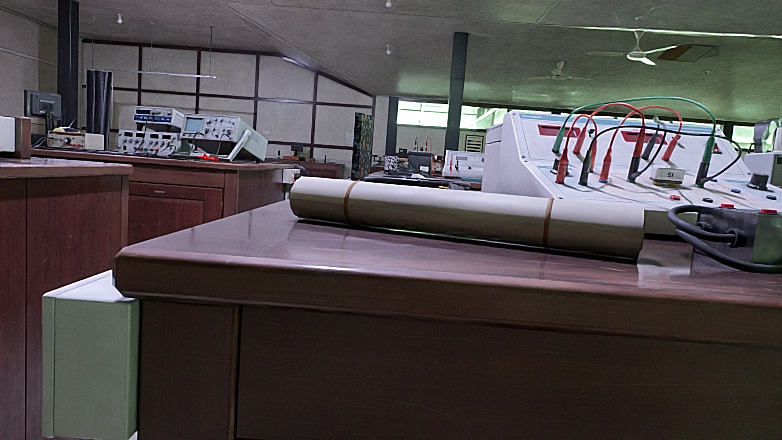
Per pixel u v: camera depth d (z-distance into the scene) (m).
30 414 1.225
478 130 10.932
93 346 0.322
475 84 9.893
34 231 1.192
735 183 0.718
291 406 0.335
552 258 0.393
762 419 0.328
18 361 1.172
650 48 7.900
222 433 0.334
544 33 7.691
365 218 0.480
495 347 0.328
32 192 1.176
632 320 0.305
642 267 0.382
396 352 0.329
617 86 9.454
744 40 7.436
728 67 8.334
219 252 0.320
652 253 0.462
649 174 0.730
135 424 0.337
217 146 3.147
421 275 0.310
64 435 0.328
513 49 8.295
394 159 3.280
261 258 0.313
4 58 8.923
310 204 0.495
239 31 9.260
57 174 1.237
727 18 5.565
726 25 5.743
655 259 0.427
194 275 0.308
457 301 0.306
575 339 0.326
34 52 9.614
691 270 0.385
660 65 8.455
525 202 0.432
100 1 7.964
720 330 0.304
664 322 0.304
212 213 2.599
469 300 0.306
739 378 0.326
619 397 0.329
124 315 0.320
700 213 0.488
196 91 10.993
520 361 0.328
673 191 0.652
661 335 0.308
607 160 0.657
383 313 0.311
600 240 0.407
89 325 0.321
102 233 1.463
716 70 8.477
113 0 7.853
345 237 0.421
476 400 0.331
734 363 0.325
